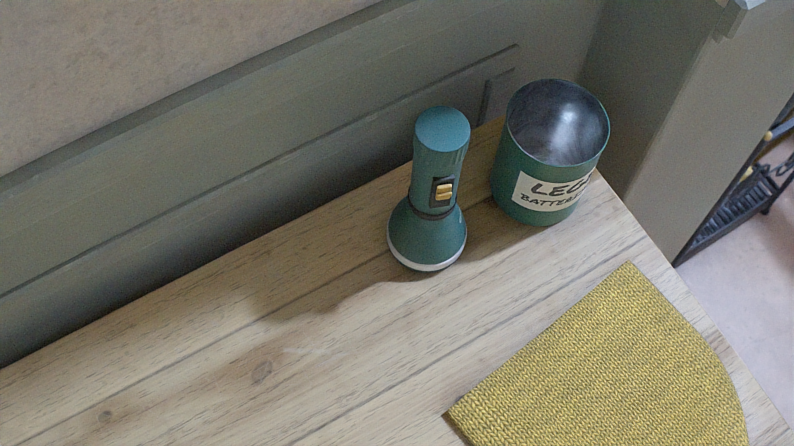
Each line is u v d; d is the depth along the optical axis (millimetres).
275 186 737
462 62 739
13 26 438
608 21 793
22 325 687
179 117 560
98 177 562
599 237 745
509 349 694
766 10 646
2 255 595
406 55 682
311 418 662
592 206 760
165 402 664
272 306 706
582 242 743
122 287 730
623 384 673
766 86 880
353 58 616
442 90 746
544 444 648
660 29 728
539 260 733
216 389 671
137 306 702
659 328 696
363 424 661
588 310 702
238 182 688
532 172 677
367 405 669
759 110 942
